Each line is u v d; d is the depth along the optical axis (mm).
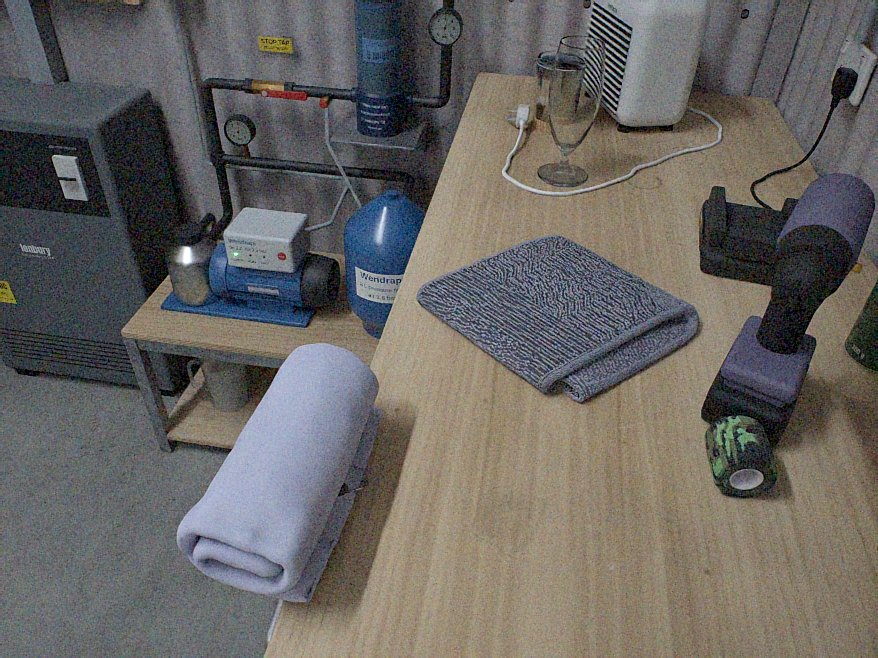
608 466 597
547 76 1114
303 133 1609
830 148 1083
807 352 620
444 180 1019
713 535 544
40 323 1776
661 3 1048
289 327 1524
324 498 484
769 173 1068
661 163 1094
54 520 1570
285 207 1746
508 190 1001
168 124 1633
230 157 1584
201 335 1492
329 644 465
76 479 1664
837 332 760
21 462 1698
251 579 461
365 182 1662
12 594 1423
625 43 1102
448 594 497
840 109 1052
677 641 474
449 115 1509
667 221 945
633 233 915
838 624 488
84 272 1640
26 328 1797
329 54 1484
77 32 1542
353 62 1475
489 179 1027
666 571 518
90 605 1412
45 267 1650
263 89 1440
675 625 484
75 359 1842
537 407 651
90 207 1513
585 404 657
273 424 502
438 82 1481
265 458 476
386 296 1380
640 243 896
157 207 1655
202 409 1775
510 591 501
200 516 443
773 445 611
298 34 1467
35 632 1362
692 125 1226
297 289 1473
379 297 1384
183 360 1888
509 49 1416
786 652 470
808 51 1213
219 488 461
